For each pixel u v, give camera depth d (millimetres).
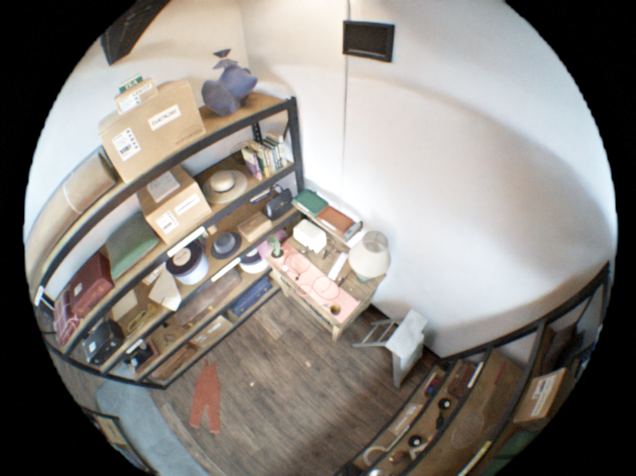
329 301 1701
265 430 1719
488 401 938
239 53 1284
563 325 706
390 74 813
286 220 1958
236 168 1638
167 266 1474
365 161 1275
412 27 590
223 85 1048
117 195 776
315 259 1938
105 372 1053
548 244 676
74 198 618
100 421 977
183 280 1521
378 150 1154
